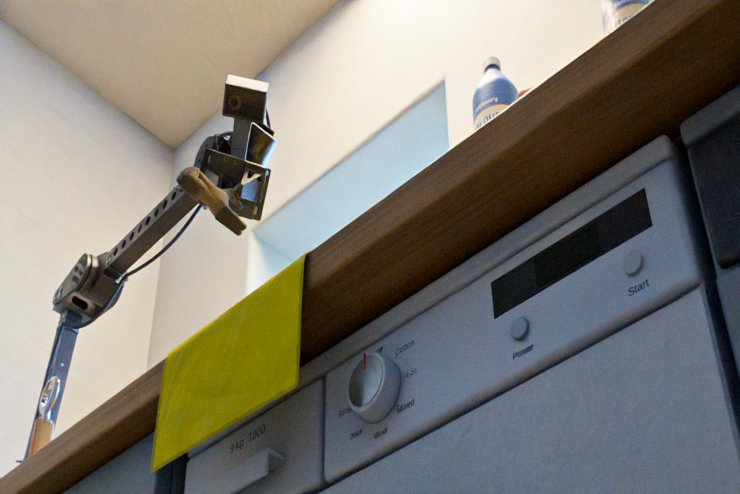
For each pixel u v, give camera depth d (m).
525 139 0.780
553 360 0.749
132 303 2.460
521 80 1.812
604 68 0.742
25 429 2.092
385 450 0.843
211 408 0.937
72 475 1.157
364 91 2.189
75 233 2.400
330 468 0.880
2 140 2.330
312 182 2.206
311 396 0.941
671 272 0.697
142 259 2.543
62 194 2.413
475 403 0.791
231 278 2.290
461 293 0.845
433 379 0.829
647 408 0.672
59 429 2.158
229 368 0.942
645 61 0.724
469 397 0.792
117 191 2.563
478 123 1.610
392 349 0.882
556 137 0.778
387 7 2.259
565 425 0.717
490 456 0.756
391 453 0.841
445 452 0.792
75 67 2.582
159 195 2.682
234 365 0.937
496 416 0.768
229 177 1.456
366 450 0.855
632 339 0.704
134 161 2.655
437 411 0.811
